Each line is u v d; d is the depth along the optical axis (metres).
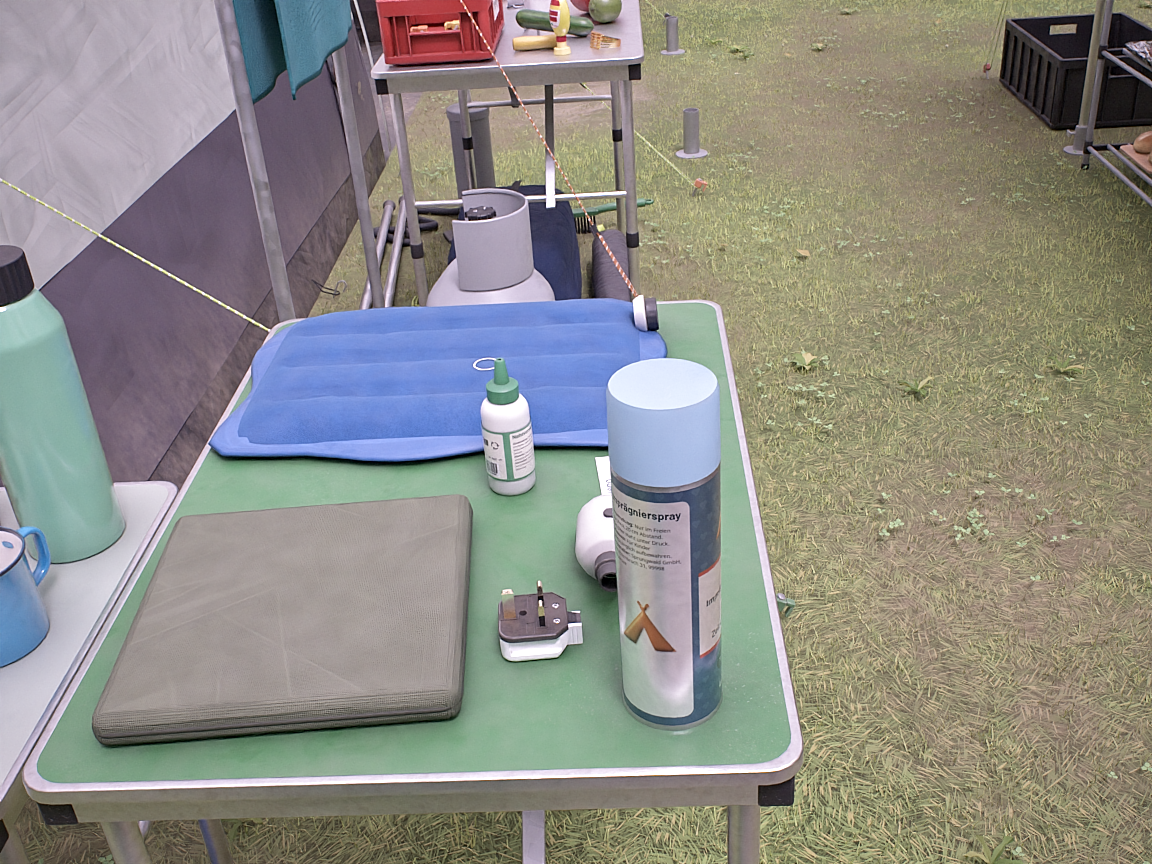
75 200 2.200
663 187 3.529
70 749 0.786
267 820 1.532
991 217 3.163
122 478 2.013
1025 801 1.483
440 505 0.958
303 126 3.080
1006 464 2.138
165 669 0.807
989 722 1.601
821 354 2.549
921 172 3.501
